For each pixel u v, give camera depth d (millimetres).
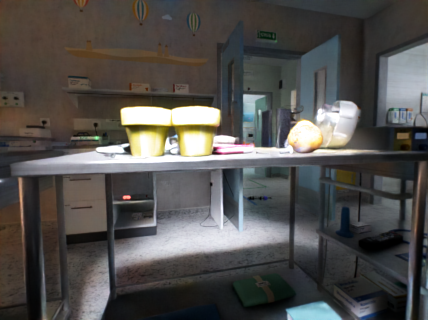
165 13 2371
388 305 934
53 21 2123
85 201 1839
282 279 930
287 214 2606
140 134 399
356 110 626
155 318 752
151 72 2374
